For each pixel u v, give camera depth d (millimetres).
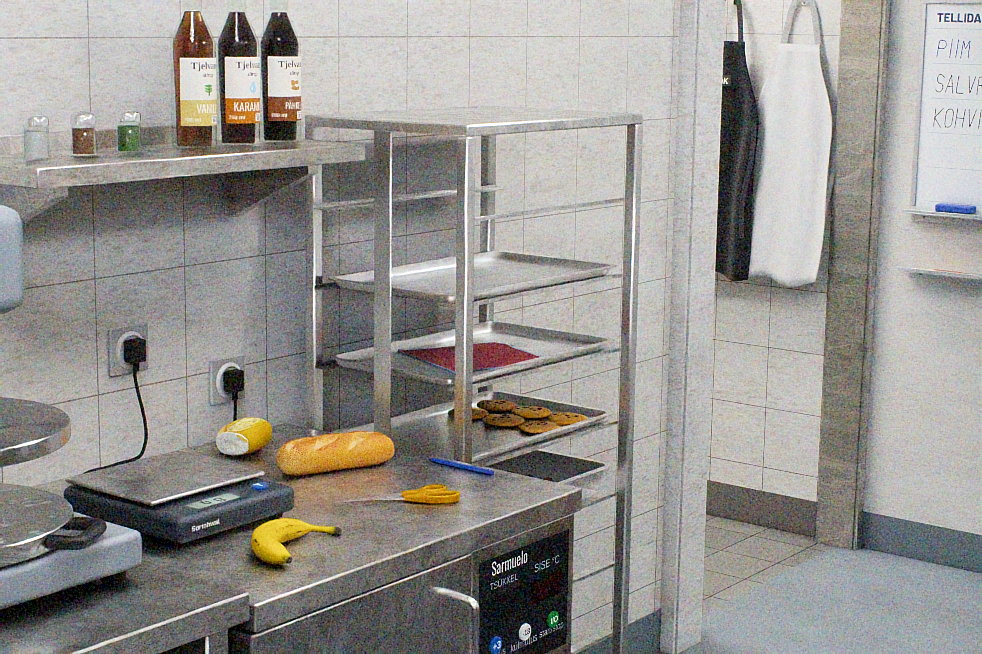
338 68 3272
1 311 2164
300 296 3267
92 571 2206
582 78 3913
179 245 3008
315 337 3202
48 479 2842
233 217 3103
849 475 5357
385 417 3115
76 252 2830
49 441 2138
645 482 4349
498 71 3665
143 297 2957
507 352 3362
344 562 2417
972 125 4994
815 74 5267
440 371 3184
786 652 4511
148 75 2905
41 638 2051
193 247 3035
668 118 4224
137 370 2929
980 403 5110
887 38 5115
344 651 2407
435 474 2888
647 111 4145
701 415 4432
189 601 2189
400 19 3395
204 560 2416
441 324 3617
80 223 2829
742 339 5587
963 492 5182
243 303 3149
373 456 2917
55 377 2827
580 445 4092
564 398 4014
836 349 5326
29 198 2574
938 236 5121
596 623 4247
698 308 4354
